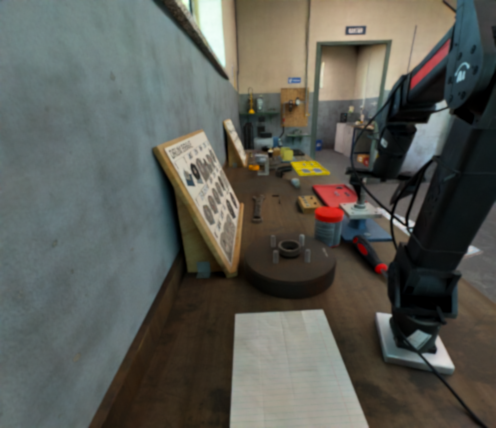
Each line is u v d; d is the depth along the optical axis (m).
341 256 0.638
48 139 0.222
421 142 4.078
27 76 0.202
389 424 0.296
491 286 1.830
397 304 0.353
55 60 0.232
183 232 0.549
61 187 0.235
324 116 7.893
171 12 0.584
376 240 0.697
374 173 0.558
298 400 0.324
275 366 0.368
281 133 3.994
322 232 0.663
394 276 0.362
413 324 0.350
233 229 0.737
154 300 0.435
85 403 0.258
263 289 0.516
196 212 0.512
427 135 4.035
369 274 0.566
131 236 0.366
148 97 0.442
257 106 3.663
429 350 0.360
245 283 0.549
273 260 0.546
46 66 0.222
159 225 0.476
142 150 0.412
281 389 0.337
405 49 3.554
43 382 0.208
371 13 3.381
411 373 0.352
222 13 1.747
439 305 0.359
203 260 0.579
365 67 6.781
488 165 0.240
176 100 0.607
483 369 0.354
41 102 0.216
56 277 0.226
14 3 0.188
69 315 0.240
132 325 0.360
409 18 3.408
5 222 0.181
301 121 3.908
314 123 3.939
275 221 0.851
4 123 0.182
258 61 3.589
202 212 0.539
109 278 0.308
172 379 0.354
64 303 0.234
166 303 0.459
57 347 0.224
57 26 0.235
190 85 0.753
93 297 0.276
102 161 0.301
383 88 3.751
